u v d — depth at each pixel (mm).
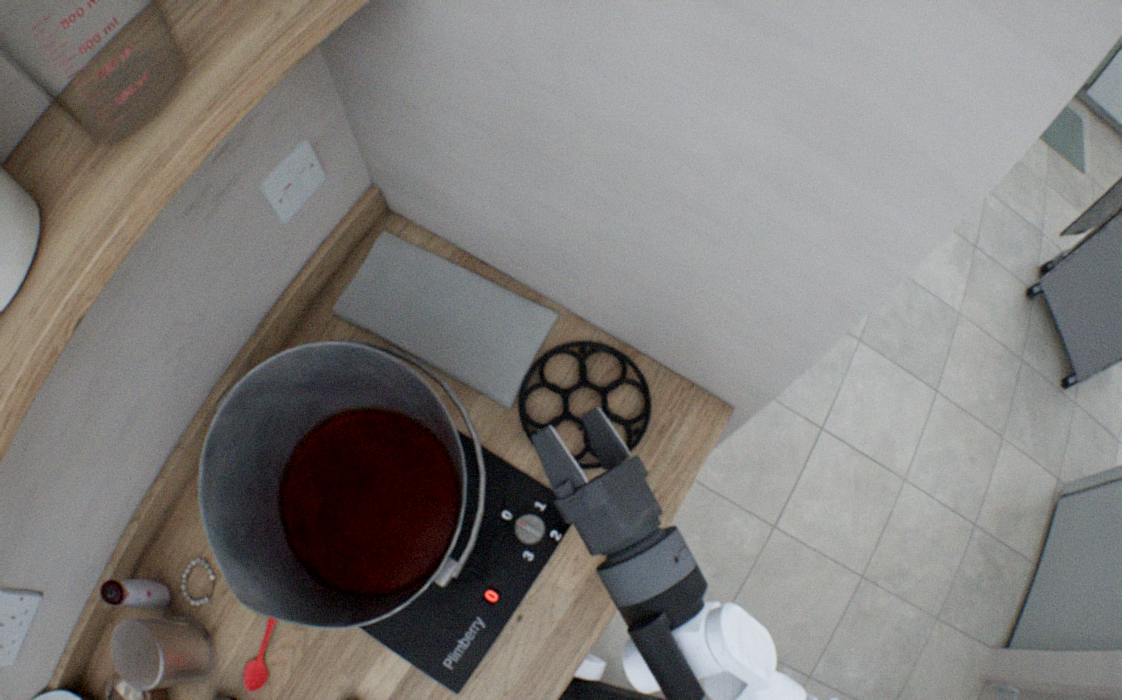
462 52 526
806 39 325
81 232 314
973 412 1786
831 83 342
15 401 282
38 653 587
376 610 627
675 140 479
